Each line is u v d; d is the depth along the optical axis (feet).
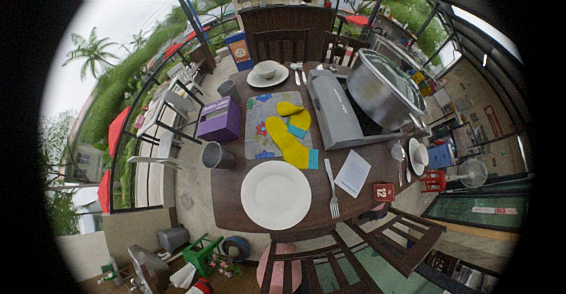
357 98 0.672
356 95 0.669
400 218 1.003
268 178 0.890
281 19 2.310
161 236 1.235
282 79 1.202
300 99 1.146
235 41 2.972
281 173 0.892
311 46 3.727
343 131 0.683
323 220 0.773
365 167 0.894
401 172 0.836
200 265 1.088
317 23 2.465
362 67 0.489
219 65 5.750
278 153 0.966
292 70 1.345
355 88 0.648
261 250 2.469
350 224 1.563
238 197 0.856
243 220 0.788
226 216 0.794
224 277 1.251
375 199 0.776
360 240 2.366
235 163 0.953
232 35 2.714
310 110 1.103
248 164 0.948
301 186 0.839
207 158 0.762
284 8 1.820
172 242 1.420
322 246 2.460
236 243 2.229
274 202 0.827
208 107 0.848
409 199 2.537
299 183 0.849
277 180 0.883
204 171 3.348
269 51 1.816
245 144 1.002
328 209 0.802
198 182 3.211
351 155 0.939
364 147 0.959
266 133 1.028
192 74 3.478
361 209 0.771
